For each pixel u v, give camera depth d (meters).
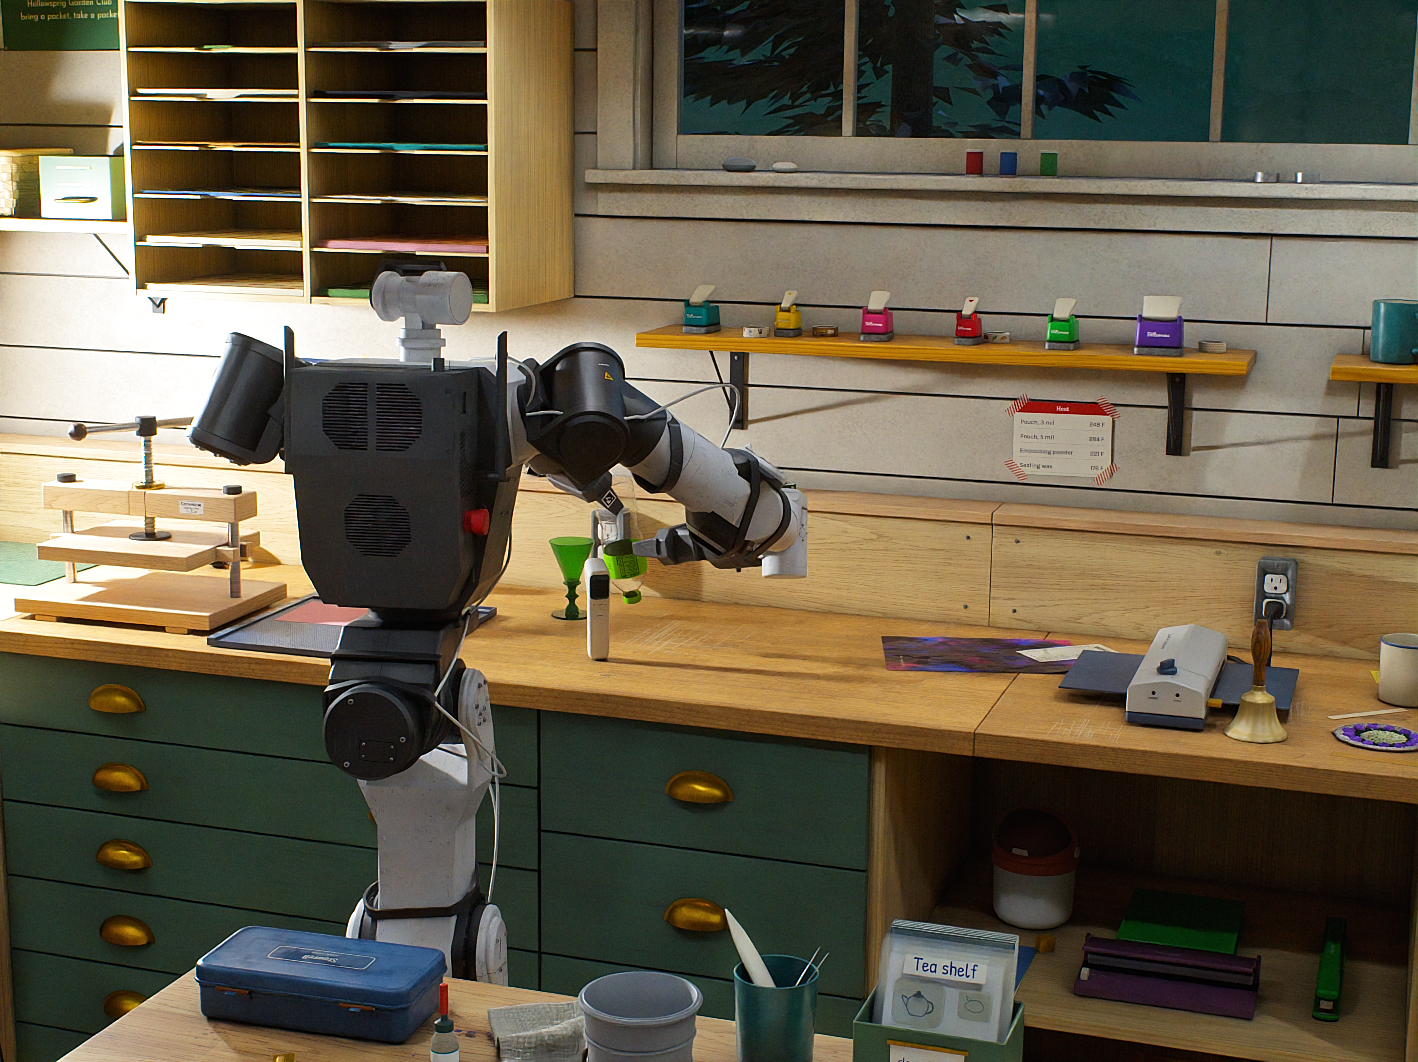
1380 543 3.191
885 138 3.490
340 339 3.822
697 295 3.464
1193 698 2.828
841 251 3.491
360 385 2.441
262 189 3.636
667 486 2.631
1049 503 3.454
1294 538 3.231
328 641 3.228
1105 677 3.024
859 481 3.552
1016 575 3.391
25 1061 3.493
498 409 2.512
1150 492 3.412
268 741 3.227
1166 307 3.216
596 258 3.633
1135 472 3.400
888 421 3.517
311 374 2.448
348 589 2.521
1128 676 3.031
